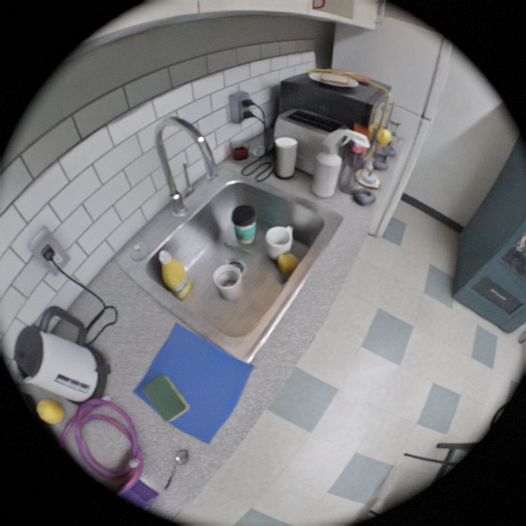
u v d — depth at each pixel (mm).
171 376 500
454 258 1779
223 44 598
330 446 1062
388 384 1254
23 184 326
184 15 201
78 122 385
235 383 498
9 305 367
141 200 696
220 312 776
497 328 1364
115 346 532
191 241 831
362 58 947
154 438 408
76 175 458
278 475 966
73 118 369
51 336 364
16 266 371
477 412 1012
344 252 699
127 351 527
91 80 350
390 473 900
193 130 464
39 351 299
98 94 391
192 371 511
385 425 1102
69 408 410
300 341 556
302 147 812
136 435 391
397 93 996
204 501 838
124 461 357
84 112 384
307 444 1078
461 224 1875
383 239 1888
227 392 485
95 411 422
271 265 877
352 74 954
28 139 291
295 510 813
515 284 1044
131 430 393
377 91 834
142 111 529
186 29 456
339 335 1458
